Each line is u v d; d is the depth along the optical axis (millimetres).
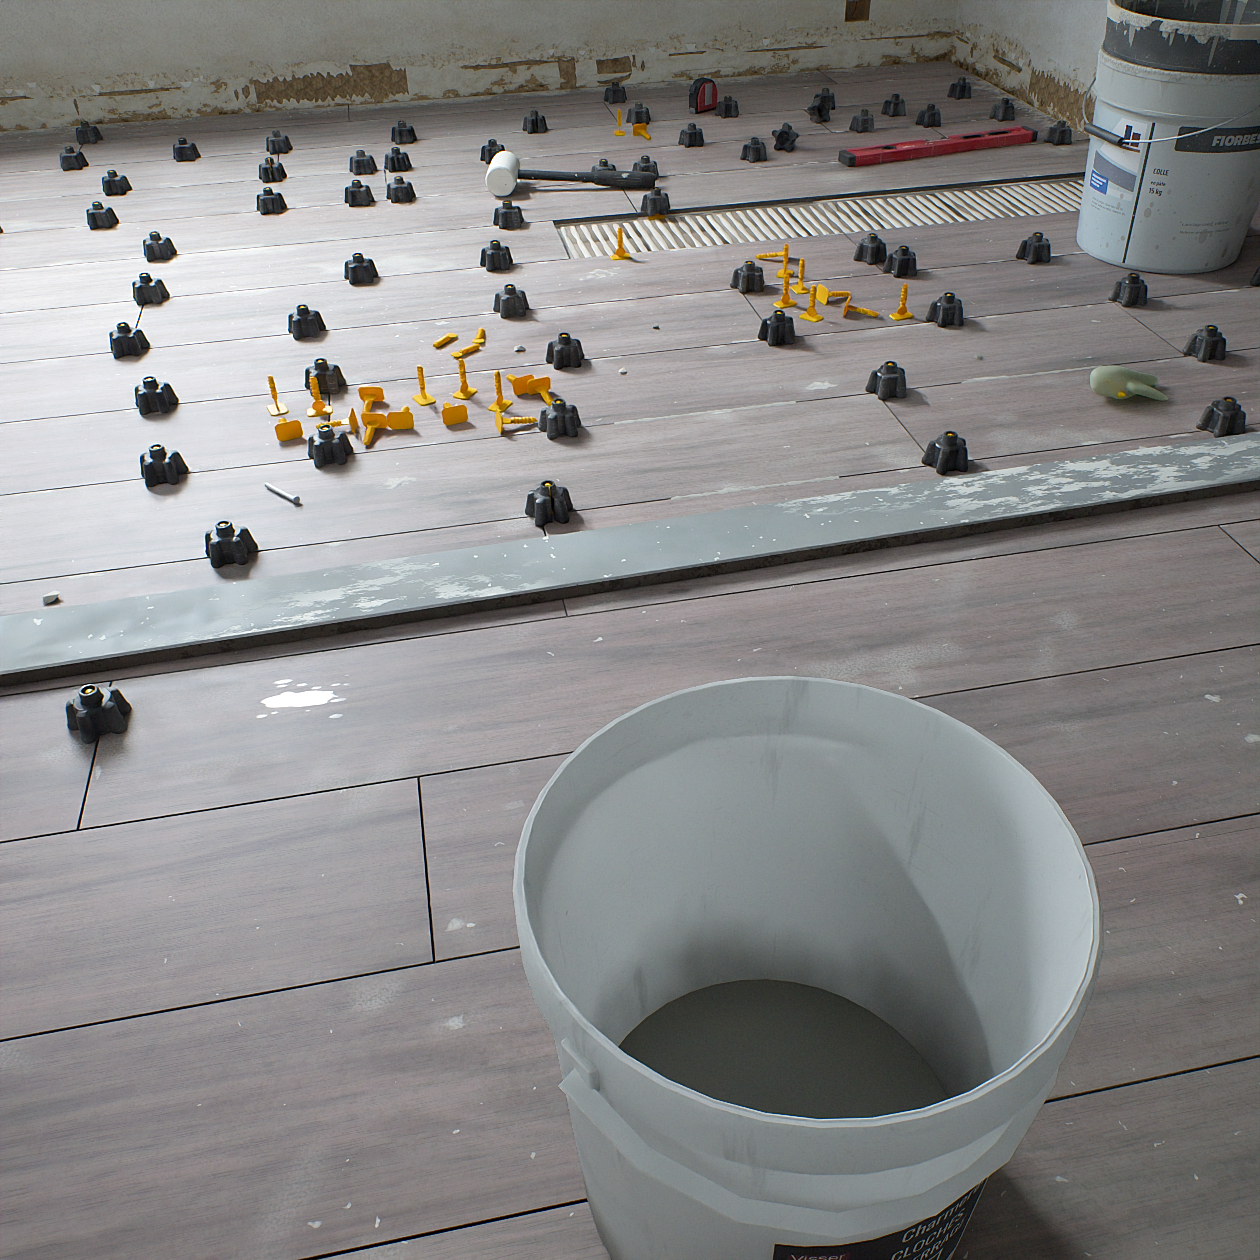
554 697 1120
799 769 724
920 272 1939
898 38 3030
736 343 1740
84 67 2708
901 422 1535
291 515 1388
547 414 1516
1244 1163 749
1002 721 1079
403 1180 753
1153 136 1793
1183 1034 822
